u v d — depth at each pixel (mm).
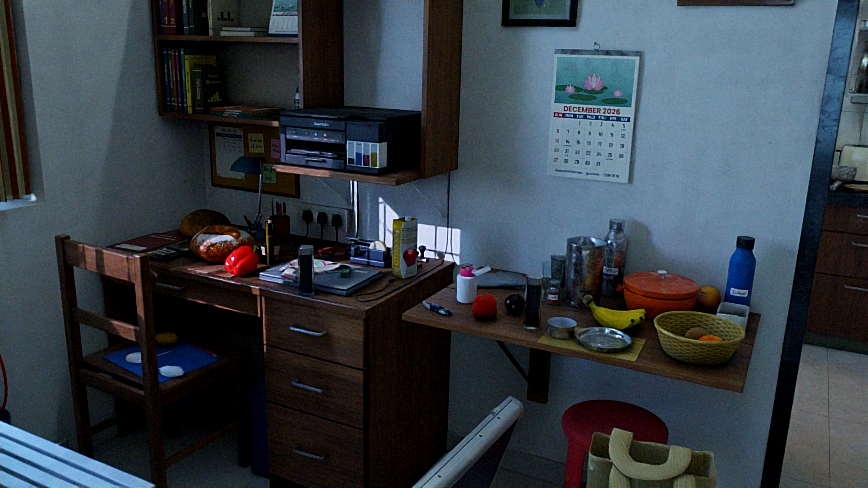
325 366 2197
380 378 2206
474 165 2449
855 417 3096
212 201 3042
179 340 2571
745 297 2048
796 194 2015
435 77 2241
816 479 2631
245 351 2504
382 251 2446
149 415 2206
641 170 2197
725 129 2063
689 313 1901
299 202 2829
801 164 1993
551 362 2476
